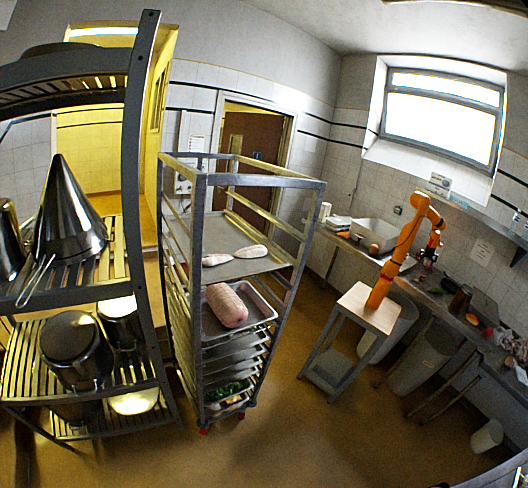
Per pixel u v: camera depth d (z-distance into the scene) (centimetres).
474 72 83.0
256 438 115.1
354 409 137.7
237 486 81.3
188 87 146.7
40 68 16.6
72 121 224.1
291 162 241.5
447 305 108.0
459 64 88.8
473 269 128.2
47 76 18.6
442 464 70.2
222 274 64.2
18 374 47.6
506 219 94.8
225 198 301.1
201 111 164.0
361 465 92.0
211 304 80.7
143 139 299.6
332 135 245.9
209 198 211.0
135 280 50.2
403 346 195.5
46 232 43.8
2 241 31.9
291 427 124.7
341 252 266.7
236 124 252.5
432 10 49.7
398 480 72.7
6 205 33.5
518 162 73.2
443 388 98.5
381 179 203.3
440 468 67.6
